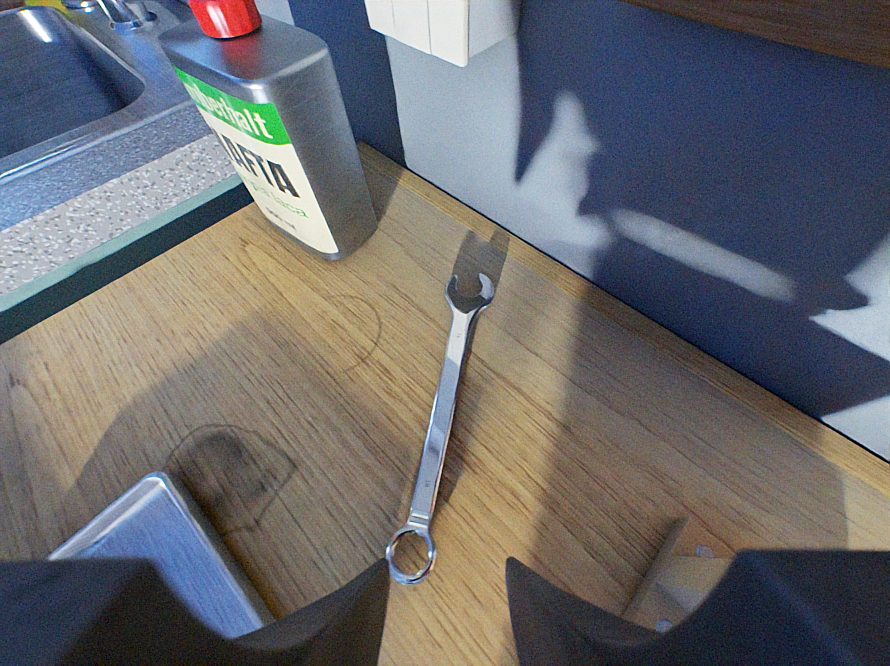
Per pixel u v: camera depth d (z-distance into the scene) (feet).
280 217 0.919
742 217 0.570
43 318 1.029
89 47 1.563
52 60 1.725
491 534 0.619
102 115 1.930
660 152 0.594
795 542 0.598
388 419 0.729
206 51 0.623
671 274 0.724
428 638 0.552
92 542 0.623
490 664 0.535
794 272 0.569
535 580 0.309
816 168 0.475
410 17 0.593
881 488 0.634
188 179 1.081
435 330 0.833
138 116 1.093
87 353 0.839
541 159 0.768
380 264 0.944
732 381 0.743
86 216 0.964
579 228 0.814
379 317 0.858
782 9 0.375
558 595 0.270
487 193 0.959
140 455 0.713
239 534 0.635
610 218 0.740
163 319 0.880
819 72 0.422
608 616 0.230
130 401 0.773
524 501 0.643
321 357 0.809
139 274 0.958
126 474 0.695
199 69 0.628
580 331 0.817
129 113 1.113
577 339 0.807
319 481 0.674
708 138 0.536
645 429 0.700
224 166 1.131
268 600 0.585
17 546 0.641
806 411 0.709
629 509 0.630
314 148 0.710
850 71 0.406
